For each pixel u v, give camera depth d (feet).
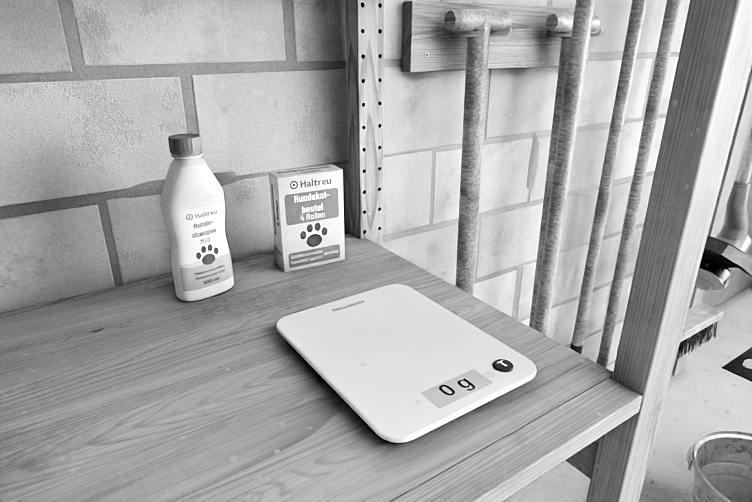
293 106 2.440
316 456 1.300
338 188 2.292
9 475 1.243
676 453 4.979
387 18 2.569
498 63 2.964
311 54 2.409
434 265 3.310
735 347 6.674
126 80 2.022
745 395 5.784
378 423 1.325
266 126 2.397
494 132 3.232
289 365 1.658
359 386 1.464
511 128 3.305
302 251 2.310
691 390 5.863
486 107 3.134
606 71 3.661
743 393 5.816
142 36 2.006
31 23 1.805
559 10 3.102
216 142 2.293
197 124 2.227
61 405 1.477
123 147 2.091
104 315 1.950
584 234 4.160
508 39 2.949
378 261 2.420
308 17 2.345
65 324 1.889
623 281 4.320
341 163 2.690
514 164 3.431
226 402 1.491
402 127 2.830
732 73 1.208
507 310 3.903
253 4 2.196
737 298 7.918
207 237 2.003
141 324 1.890
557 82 3.168
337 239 2.377
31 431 1.380
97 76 1.967
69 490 1.202
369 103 2.462
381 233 2.756
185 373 1.618
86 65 1.936
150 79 2.068
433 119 2.932
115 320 1.917
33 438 1.356
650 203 1.383
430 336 1.707
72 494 1.192
